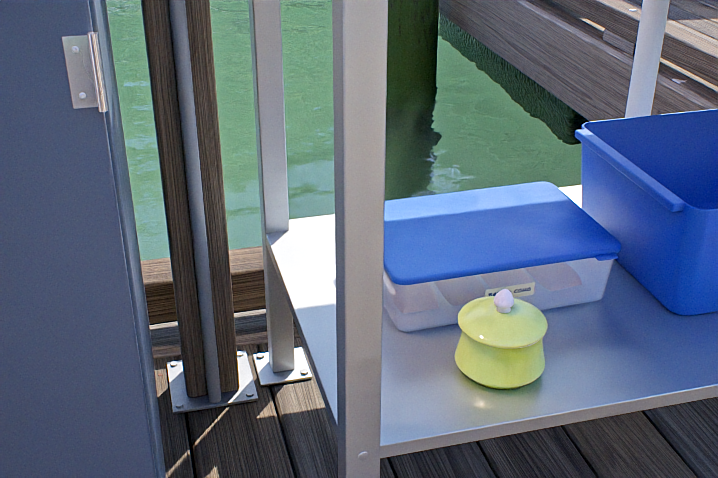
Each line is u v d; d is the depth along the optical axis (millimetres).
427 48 4615
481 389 1052
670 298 1186
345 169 798
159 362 1569
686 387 1055
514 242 1183
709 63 2760
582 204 1389
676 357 1107
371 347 899
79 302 758
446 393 1045
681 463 1343
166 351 1598
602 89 3315
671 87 2895
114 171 733
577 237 1196
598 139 1293
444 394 1043
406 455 1358
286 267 1305
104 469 847
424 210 1268
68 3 644
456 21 4682
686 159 1426
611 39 3303
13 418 795
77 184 709
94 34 652
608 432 1405
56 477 837
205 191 1302
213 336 1399
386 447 970
